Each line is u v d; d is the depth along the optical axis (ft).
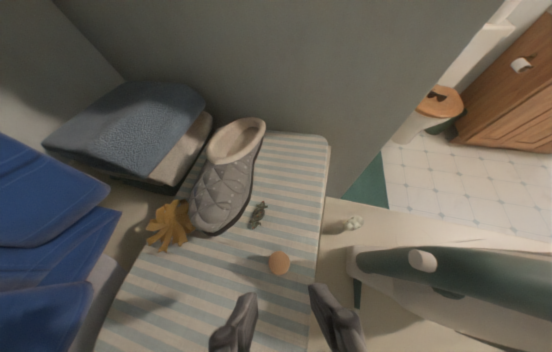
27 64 0.902
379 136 1.154
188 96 0.988
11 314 0.405
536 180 3.958
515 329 0.387
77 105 1.118
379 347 0.720
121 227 1.144
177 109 0.937
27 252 0.446
